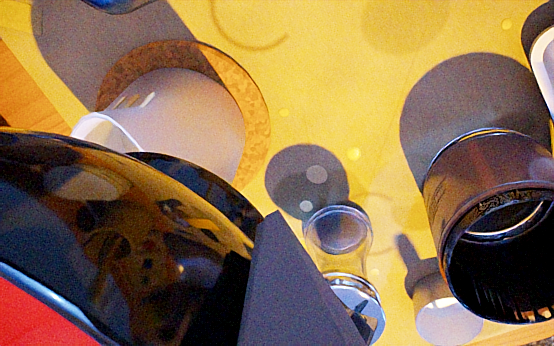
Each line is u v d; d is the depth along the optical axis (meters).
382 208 0.399
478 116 0.360
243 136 0.363
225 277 0.075
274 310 0.058
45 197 0.070
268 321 0.057
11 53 0.372
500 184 0.293
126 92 0.329
